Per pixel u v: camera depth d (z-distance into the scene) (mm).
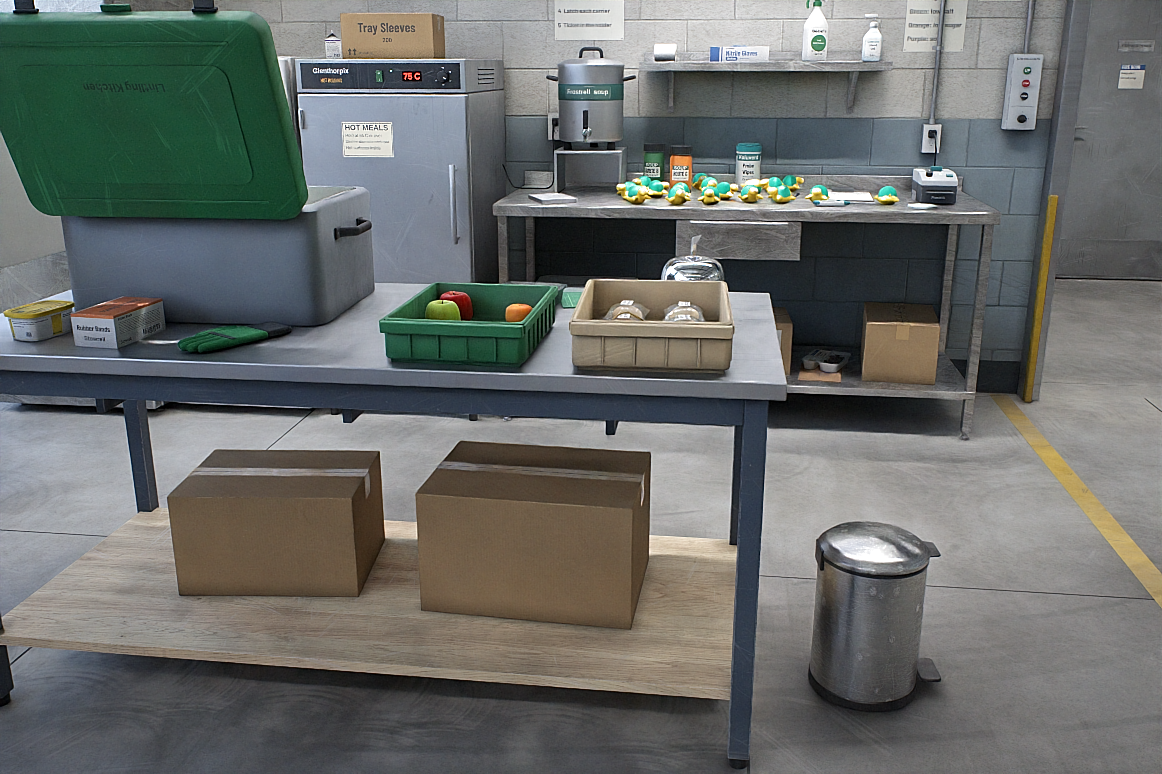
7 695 2419
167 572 2650
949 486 3667
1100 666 2569
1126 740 2287
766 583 2982
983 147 4423
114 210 2214
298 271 2282
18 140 2130
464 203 4021
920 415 4412
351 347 2151
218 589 2526
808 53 4215
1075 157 6996
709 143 4566
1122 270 7164
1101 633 2718
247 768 2198
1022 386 4620
